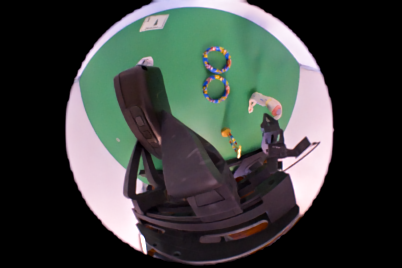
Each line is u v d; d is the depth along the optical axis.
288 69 0.153
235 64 0.172
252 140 0.392
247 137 0.366
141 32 0.062
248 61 0.164
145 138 0.062
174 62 0.154
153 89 0.052
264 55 0.141
